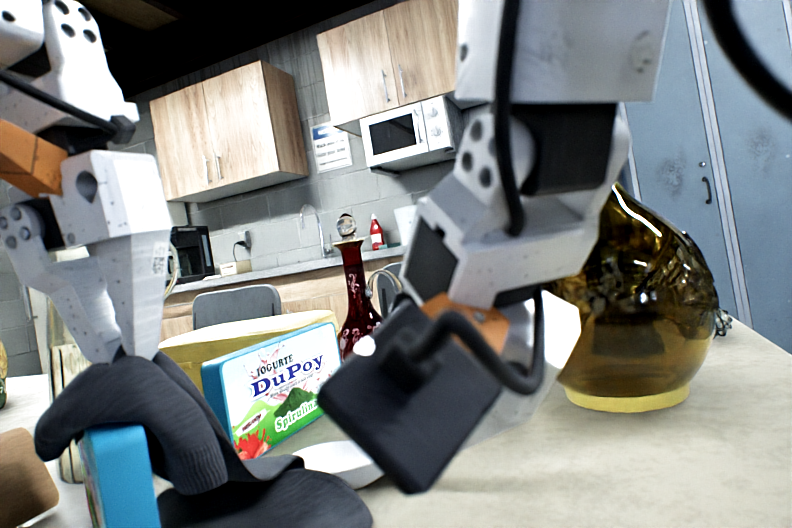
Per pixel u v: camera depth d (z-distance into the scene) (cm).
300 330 43.5
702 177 189.3
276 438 37.2
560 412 34.4
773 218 181.5
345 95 256.4
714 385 34.6
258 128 282.1
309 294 246.4
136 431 20.2
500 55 11.3
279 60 312.8
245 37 310.7
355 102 254.4
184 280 280.8
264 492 26.8
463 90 14.0
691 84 188.8
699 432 27.9
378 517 24.6
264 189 323.0
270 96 282.2
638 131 196.7
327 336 45.4
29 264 21.9
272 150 279.3
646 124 195.5
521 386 11.3
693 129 189.4
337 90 258.0
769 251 182.5
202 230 298.8
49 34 20.8
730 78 183.9
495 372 10.1
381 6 284.2
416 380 10.8
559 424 32.4
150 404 20.8
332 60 258.1
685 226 192.4
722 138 186.0
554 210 16.6
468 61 13.6
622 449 27.4
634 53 13.2
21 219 21.7
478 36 13.1
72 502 33.2
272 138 278.8
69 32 21.6
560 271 17.1
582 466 26.3
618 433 29.5
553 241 15.6
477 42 13.1
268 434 36.5
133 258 21.5
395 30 243.8
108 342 23.3
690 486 22.7
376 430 11.5
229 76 287.7
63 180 21.1
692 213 191.3
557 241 15.7
